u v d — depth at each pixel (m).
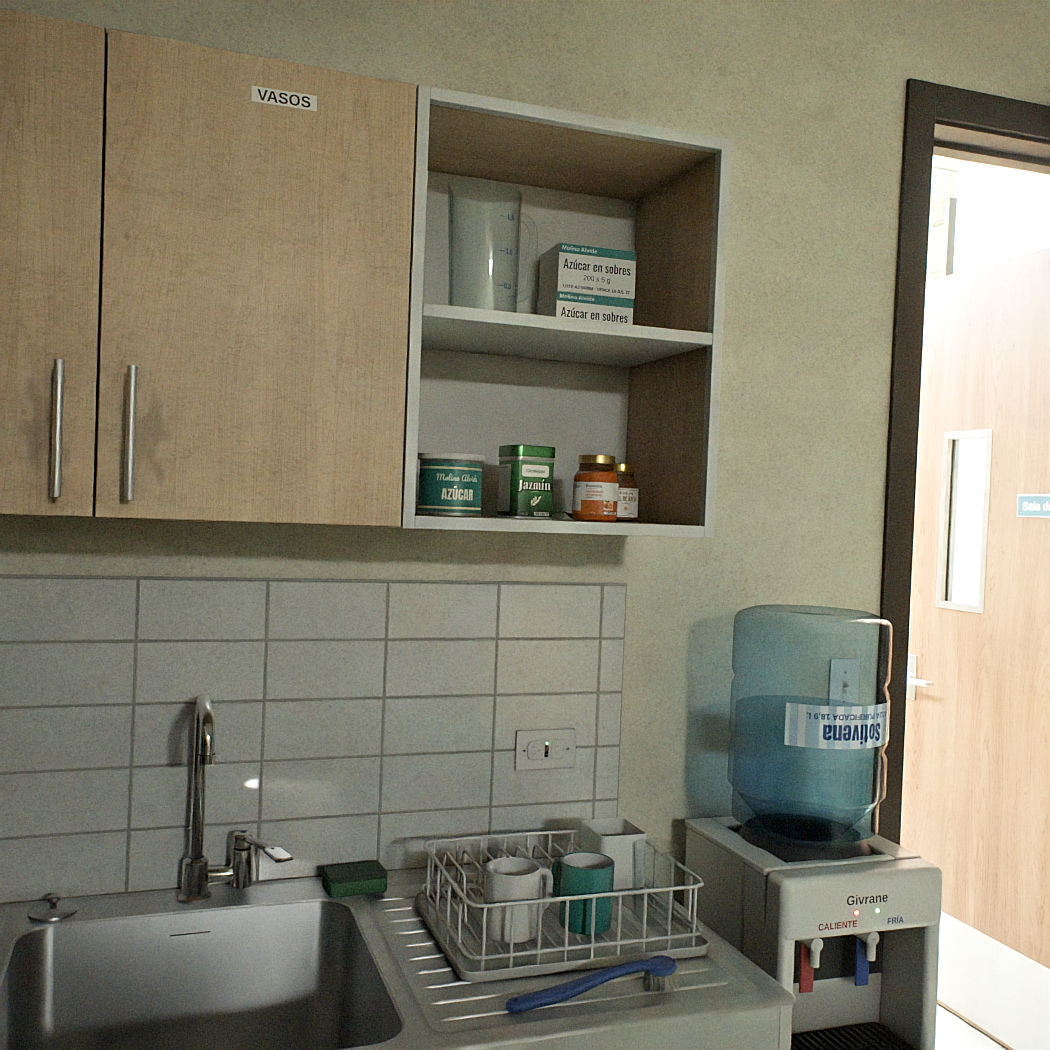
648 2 1.922
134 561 1.657
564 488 1.879
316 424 1.427
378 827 1.797
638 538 1.949
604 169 1.737
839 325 2.081
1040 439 3.040
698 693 2.002
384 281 1.452
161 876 1.680
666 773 1.984
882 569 2.130
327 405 1.431
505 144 1.636
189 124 1.361
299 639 1.742
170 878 1.685
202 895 1.641
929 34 2.129
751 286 2.012
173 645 1.675
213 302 1.378
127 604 1.650
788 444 2.051
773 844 1.778
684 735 1.994
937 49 2.137
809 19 2.036
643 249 1.875
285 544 1.734
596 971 1.462
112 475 1.343
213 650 1.696
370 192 1.442
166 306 1.359
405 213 1.459
